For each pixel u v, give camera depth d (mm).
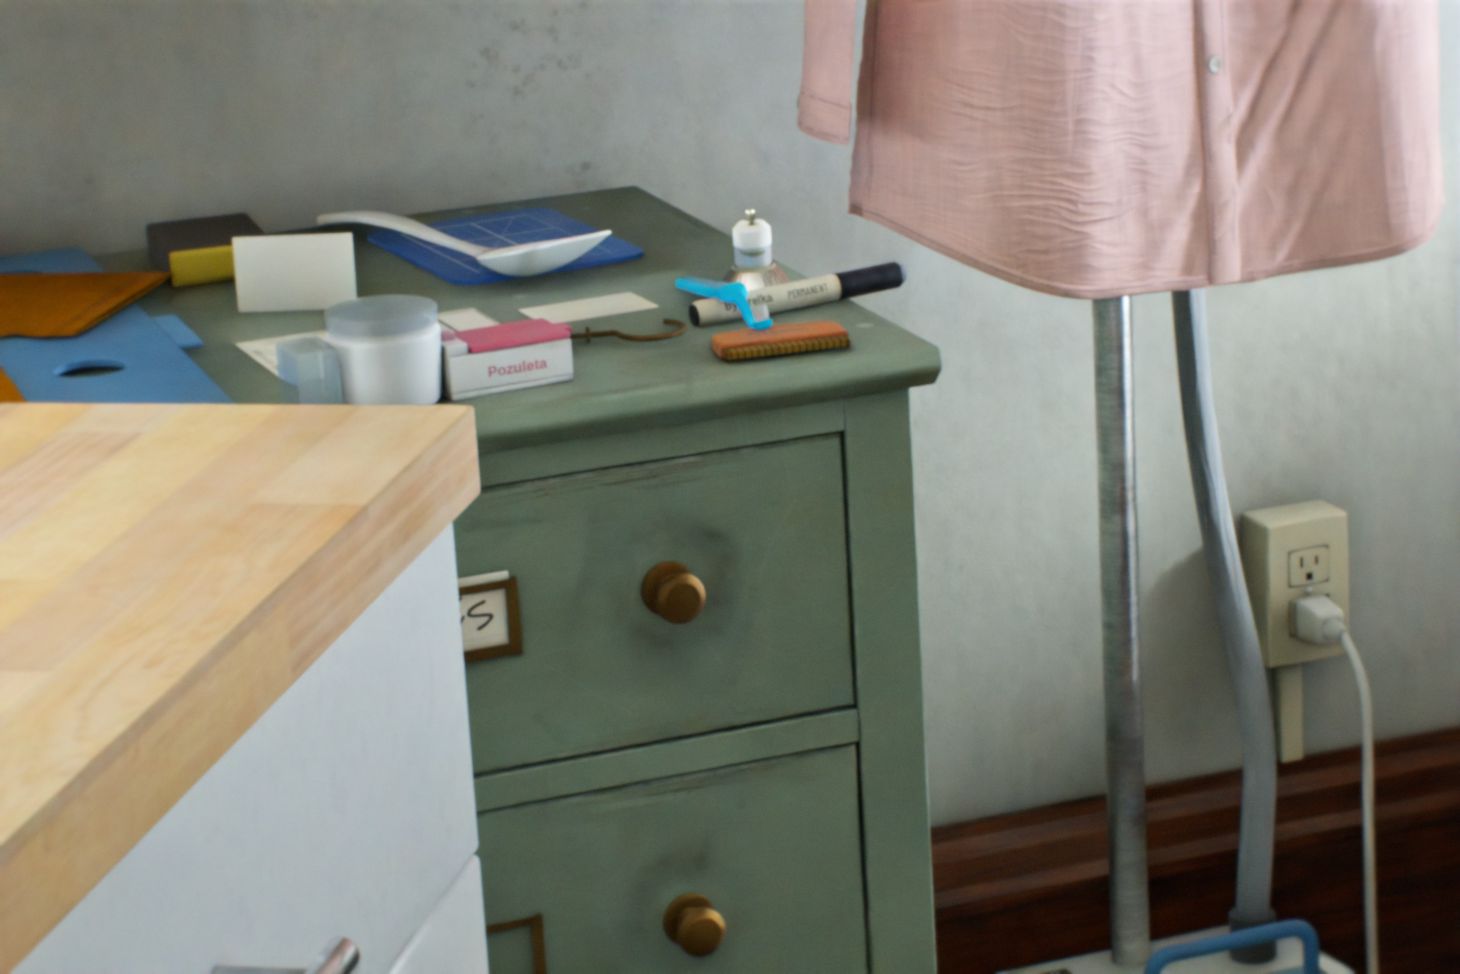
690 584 2036
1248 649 2688
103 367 2135
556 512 2026
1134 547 2605
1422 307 2836
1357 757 2906
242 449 1453
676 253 2338
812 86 2281
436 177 2536
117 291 2262
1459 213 2827
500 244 2379
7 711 1166
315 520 1352
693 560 2062
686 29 2573
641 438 2032
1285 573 2803
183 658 1207
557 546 2031
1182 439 2790
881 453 2085
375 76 2503
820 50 2268
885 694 2124
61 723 1152
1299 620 2807
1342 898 2918
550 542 2029
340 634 1338
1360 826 2903
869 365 2054
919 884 2162
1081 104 2283
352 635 1390
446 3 2508
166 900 1209
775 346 2064
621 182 2584
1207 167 2341
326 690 1362
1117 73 2292
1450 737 2932
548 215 2457
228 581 1286
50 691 1183
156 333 2175
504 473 2009
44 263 2380
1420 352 2845
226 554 1317
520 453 2009
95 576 1301
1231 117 2344
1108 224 2317
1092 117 2289
